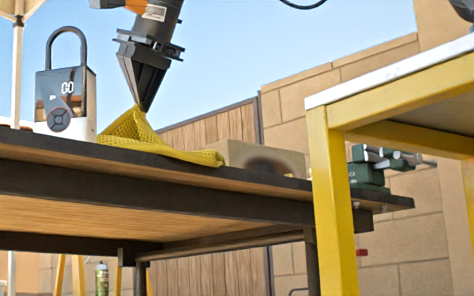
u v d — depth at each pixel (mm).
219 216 1081
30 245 1541
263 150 1369
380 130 782
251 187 1081
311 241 1250
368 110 686
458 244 2891
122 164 903
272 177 1077
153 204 992
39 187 877
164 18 1020
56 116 923
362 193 1230
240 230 1595
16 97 3324
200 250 1515
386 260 3150
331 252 699
